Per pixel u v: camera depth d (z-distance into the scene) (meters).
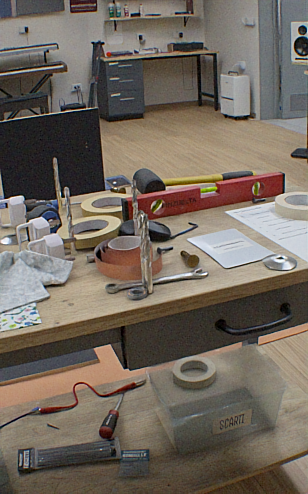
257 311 0.926
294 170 4.155
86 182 2.813
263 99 6.031
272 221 1.111
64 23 6.340
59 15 6.279
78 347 0.848
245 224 1.105
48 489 1.141
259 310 0.927
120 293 0.862
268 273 0.898
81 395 1.455
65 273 0.903
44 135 2.643
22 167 2.662
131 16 6.462
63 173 2.751
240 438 1.269
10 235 1.097
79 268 0.955
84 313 0.809
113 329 0.858
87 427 1.334
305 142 5.033
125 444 1.273
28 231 1.063
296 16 5.721
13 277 0.899
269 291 0.919
